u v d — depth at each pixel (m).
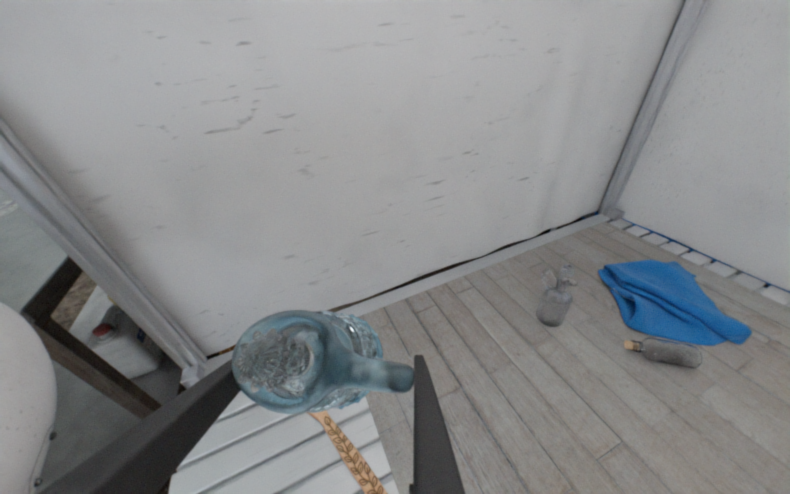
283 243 0.516
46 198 0.324
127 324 1.072
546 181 0.723
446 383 0.496
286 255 0.532
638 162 0.792
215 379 0.112
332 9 0.368
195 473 0.416
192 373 0.518
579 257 0.741
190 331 0.532
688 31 0.608
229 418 0.487
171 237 0.437
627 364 0.501
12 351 0.170
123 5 0.297
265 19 0.348
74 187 0.356
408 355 0.545
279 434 0.450
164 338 0.486
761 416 0.423
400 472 0.398
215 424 0.480
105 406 1.042
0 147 0.289
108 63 0.316
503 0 0.449
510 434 0.426
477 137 0.569
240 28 0.344
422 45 0.437
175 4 0.309
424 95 0.480
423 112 0.495
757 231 0.625
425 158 0.547
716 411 0.432
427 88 0.476
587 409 0.447
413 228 0.631
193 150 0.387
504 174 0.651
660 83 0.675
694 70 0.640
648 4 0.570
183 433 0.095
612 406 0.448
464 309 0.627
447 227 0.675
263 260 0.517
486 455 0.407
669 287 0.619
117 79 0.326
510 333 0.569
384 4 0.389
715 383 0.465
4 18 0.271
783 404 0.434
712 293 0.616
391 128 0.486
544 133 0.640
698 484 0.367
